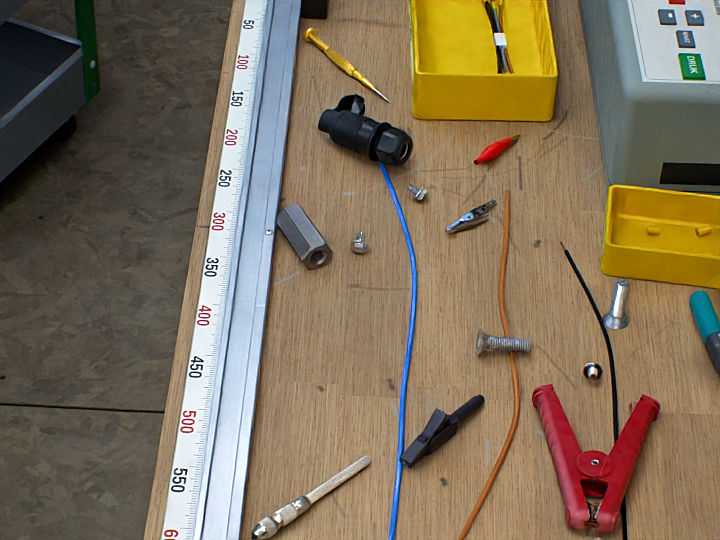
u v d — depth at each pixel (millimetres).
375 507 1131
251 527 1116
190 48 3055
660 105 1285
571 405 1202
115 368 2485
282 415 1187
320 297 1273
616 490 1122
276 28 1511
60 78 2718
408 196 1359
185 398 1189
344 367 1222
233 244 1305
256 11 1528
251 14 1524
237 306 1257
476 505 1130
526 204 1357
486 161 1394
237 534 1095
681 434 1186
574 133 1424
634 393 1212
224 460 1150
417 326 1254
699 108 1287
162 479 1142
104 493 2317
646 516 1132
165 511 1117
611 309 1259
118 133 2876
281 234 1322
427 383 1213
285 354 1229
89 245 2673
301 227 1296
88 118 2902
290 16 1511
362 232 1327
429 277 1292
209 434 1159
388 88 1460
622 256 1284
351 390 1206
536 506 1136
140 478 2338
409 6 1492
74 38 3066
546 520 1127
